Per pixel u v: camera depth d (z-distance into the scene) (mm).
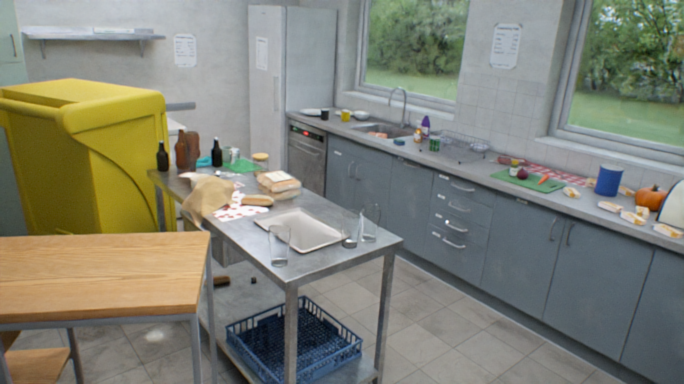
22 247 1667
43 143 2791
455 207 3116
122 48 4096
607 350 2544
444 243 3308
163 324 2859
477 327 2985
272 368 2259
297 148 4399
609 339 2525
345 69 4695
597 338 2575
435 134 3923
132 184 2919
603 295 2506
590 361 2700
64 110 2417
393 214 3661
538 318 2837
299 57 4438
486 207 2979
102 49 4001
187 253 1684
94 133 2587
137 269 1566
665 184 2688
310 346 2374
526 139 3299
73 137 2479
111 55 4058
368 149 3747
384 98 4492
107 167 2729
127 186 2887
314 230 2111
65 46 3826
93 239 1748
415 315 3073
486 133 3541
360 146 3816
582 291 2592
